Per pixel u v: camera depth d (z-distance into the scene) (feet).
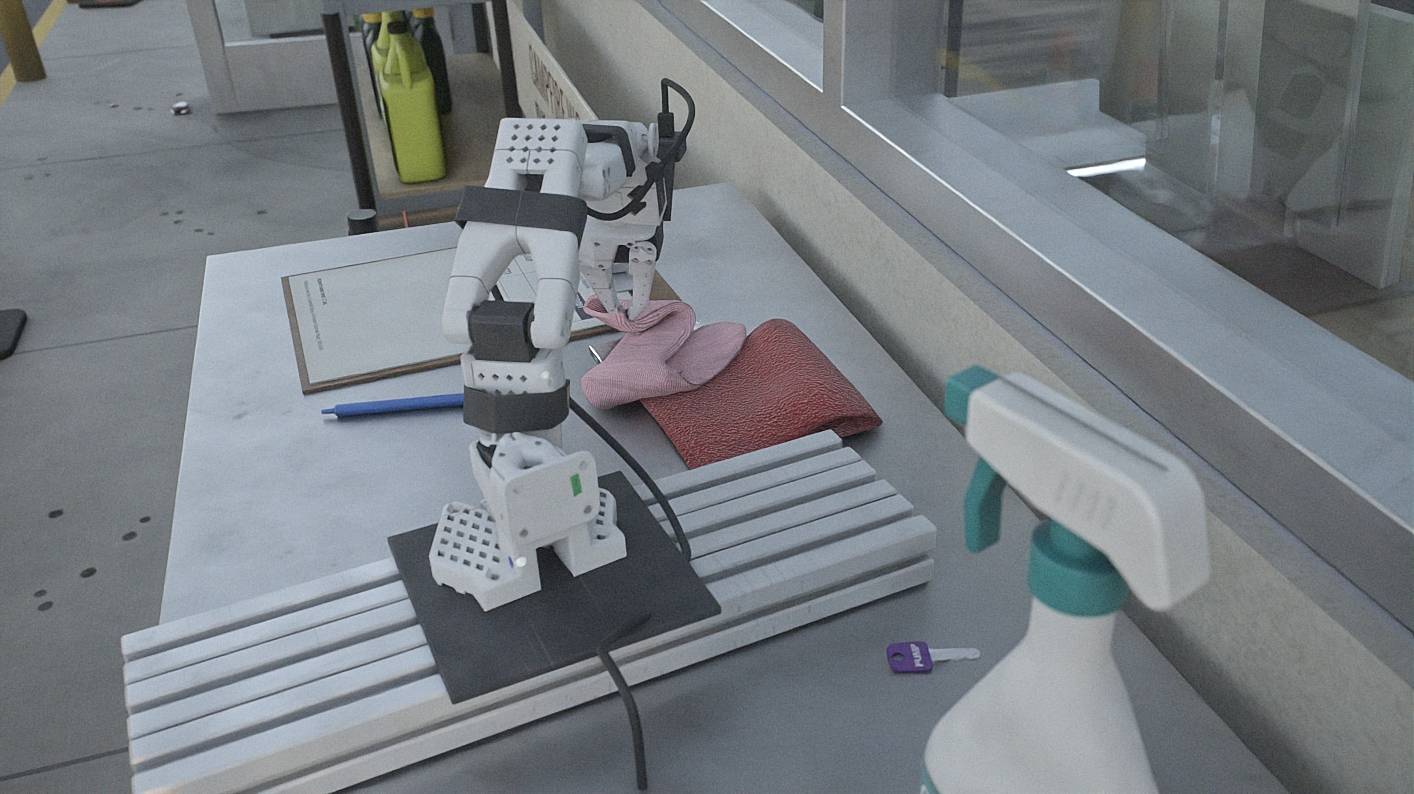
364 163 7.610
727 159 4.741
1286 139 3.353
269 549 2.611
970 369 1.398
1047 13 18.222
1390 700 1.859
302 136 14.589
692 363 3.133
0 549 7.764
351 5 7.511
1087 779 1.387
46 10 20.655
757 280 3.662
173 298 10.847
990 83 15.391
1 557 7.692
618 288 3.603
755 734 2.107
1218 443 2.272
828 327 3.386
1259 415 2.155
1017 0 18.972
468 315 2.246
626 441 2.923
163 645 2.168
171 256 11.647
